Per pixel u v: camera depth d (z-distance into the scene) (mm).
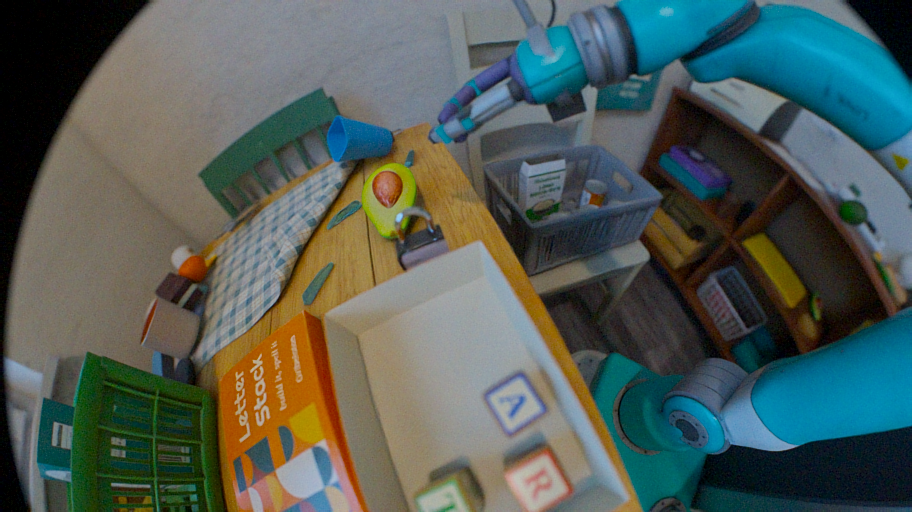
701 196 642
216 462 165
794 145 322
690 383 236
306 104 278
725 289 876
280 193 343
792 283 487
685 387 237
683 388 238
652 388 331
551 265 536
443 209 259
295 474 143
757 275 539
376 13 193
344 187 306
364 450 140
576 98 125
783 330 660
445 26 252
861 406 56
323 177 332
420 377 185
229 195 368
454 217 252
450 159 303
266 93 232
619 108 526
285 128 298
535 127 579
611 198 580
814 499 123
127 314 178
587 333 981
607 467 121
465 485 131
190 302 223
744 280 786
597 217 430
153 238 236
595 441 123
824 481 120
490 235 237
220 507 145
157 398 112
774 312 683
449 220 251
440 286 200
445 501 122
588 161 557
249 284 252
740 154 536
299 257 256
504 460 160
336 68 269
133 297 193
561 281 546
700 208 647
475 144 508
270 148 316
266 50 151
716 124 550
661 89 479
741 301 838
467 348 191
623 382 416
